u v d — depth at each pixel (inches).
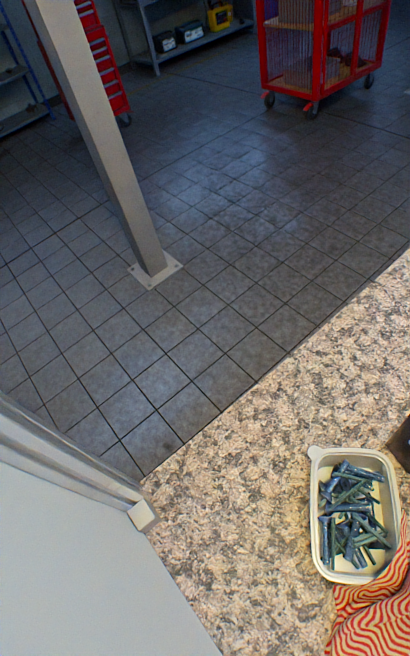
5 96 145.17
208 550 21.26
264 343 62.59
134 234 66.72
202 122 120.22
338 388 26.31
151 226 68.29
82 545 13.28
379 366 26.77
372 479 20.08
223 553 21.02
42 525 11.63
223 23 170.89
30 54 142.13
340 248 73.27
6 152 136.78
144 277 76.88
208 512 22.64
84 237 90.49
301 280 69.78
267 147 102.66
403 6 176.37
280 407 26.22
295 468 23.43
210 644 17.57
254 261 74.96
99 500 18.81
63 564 11.01
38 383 65.31
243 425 25.87
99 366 65.40
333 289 67.15
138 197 62.61
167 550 21.60
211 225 84.50
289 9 92.12
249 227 81.82
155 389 60.65
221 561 20.77
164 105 135.91
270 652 17.65
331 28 88.63
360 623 16.18
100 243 87.80
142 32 165.77
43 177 116.08
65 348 69.33
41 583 9.24
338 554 19.77
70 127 139.61
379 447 23.24
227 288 71.67
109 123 51.57
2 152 137.67
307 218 80.56
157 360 64.20
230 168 98.64
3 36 132.42
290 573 19.79
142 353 65.59
